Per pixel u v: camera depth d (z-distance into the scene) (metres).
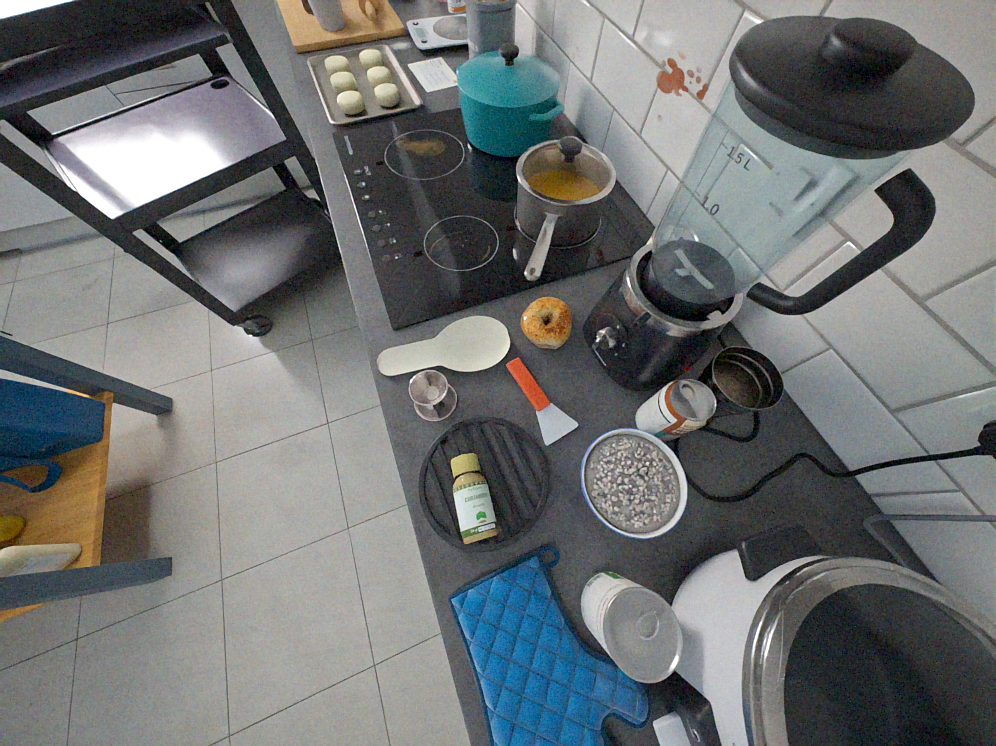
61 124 1.384
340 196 0.686
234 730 1.009
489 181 0.708
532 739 0.332
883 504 0.448
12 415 0.935
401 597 1.160
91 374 1.145
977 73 0.272
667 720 0.312
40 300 1.627
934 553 0.413
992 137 0.275
